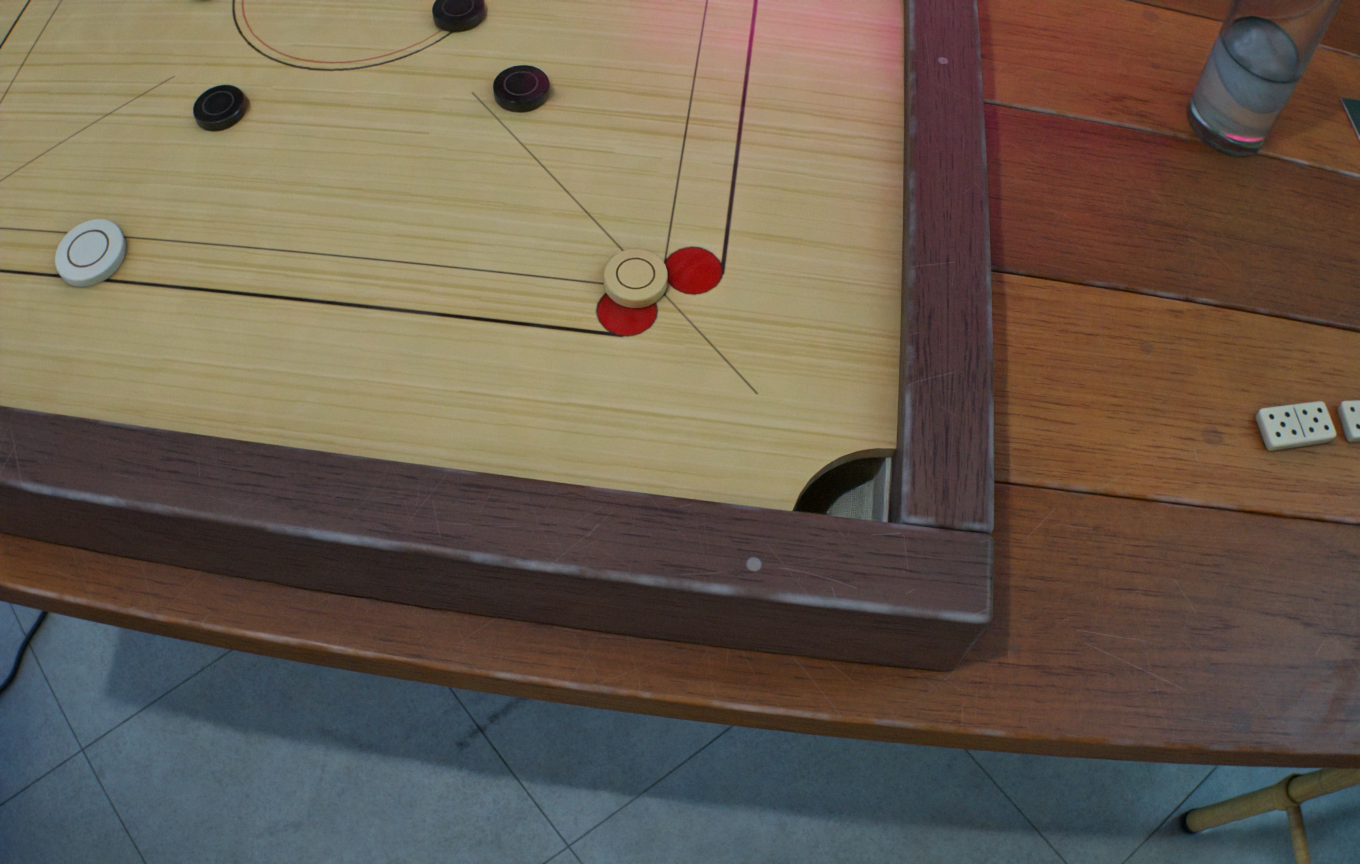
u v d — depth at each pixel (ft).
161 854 3.939
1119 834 4.084
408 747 4.190
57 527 1.804
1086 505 1.980
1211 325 2.171
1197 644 1.861
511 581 1.708
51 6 2.305
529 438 1.824
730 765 4.200
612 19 2.270
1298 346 2.157
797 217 2.043
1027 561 1.928
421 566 1.705
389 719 4.237
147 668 4.279
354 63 2.201
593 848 4.041
